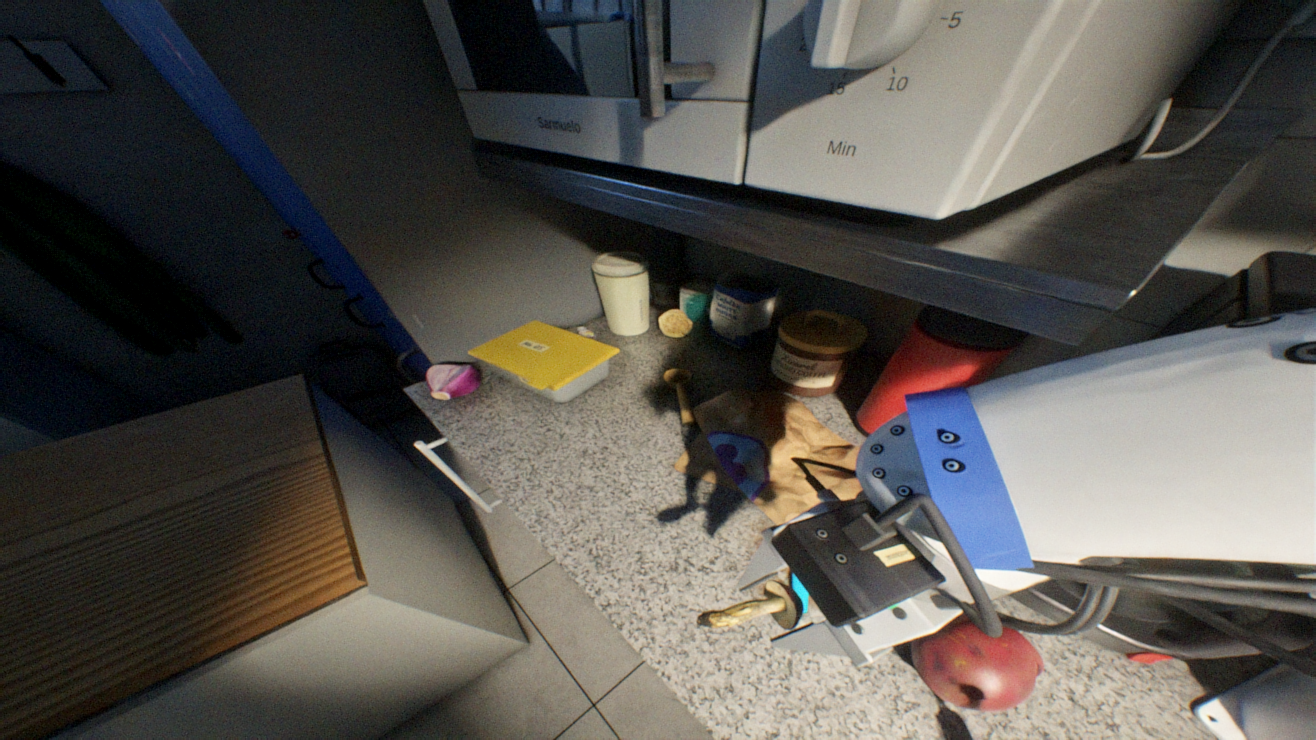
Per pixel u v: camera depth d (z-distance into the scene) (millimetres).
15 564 533
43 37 867
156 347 1236
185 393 1413
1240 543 94
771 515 432
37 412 961
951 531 124
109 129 988
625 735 911
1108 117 243
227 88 363
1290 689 298
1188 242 378
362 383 1610
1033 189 271
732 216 260
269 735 625
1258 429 91
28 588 507
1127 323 443
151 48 619
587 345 632
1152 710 315
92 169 1009
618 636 1069
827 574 143
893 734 306
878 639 200
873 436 174
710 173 249
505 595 1157
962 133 158
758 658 347
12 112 898
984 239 199
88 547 550
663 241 809
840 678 335
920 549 164
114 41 919
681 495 479
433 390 580
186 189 1123
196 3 327
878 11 137
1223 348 103
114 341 1224
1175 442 100
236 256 1272
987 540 128
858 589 139
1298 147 311
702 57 208
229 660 458
